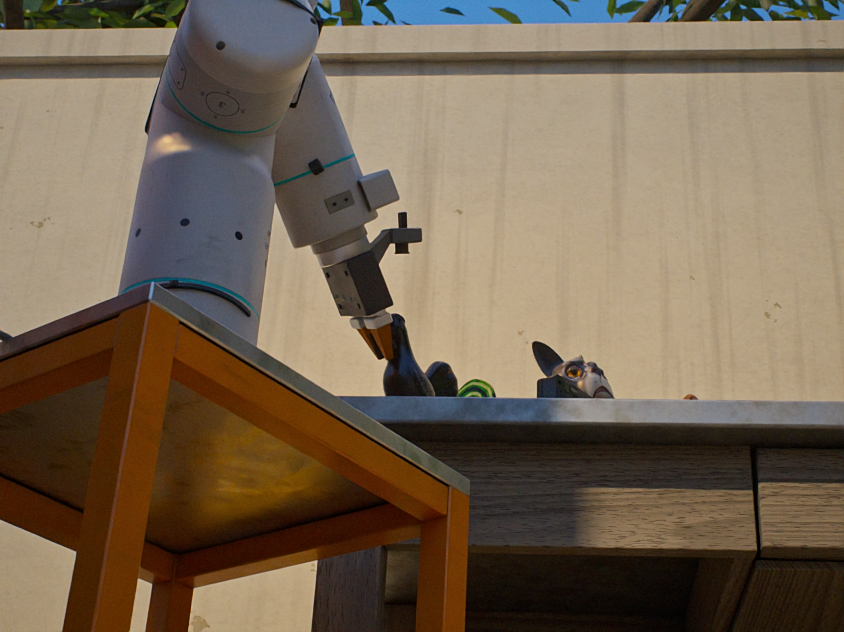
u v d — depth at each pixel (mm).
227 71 1238
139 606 1938
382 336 1527
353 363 2106
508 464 1388
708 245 2166
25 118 2390
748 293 2118
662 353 2077
